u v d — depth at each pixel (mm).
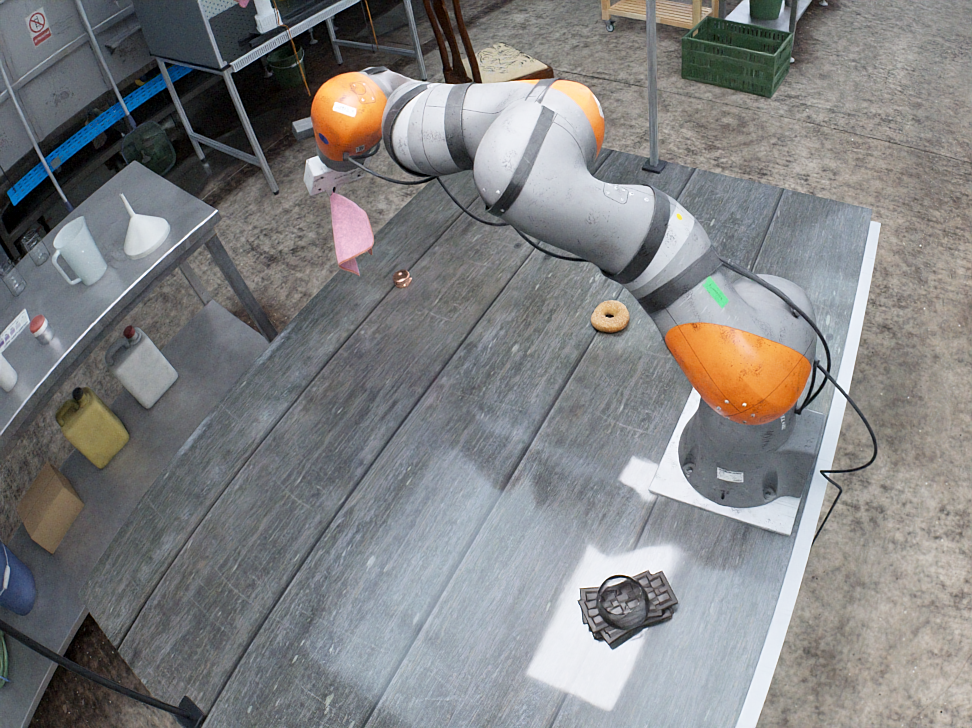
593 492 1044
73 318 1009
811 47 4207
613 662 802
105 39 2553
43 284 1077
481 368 1252
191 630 700
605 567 932
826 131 3332
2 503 1170
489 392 1205
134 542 797
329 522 940
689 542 974
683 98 3582
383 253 1517
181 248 1257
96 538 1095
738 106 3524
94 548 1066
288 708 646
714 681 782
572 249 748
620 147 3170
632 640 833
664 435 1145
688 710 743
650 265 758
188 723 542
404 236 1572
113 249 1210
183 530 855
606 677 782
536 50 4110
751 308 796
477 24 4518
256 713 618
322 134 844
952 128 3410
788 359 783
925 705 1203
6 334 917
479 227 1608
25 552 923
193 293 2247
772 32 3742
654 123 1720
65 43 2271
